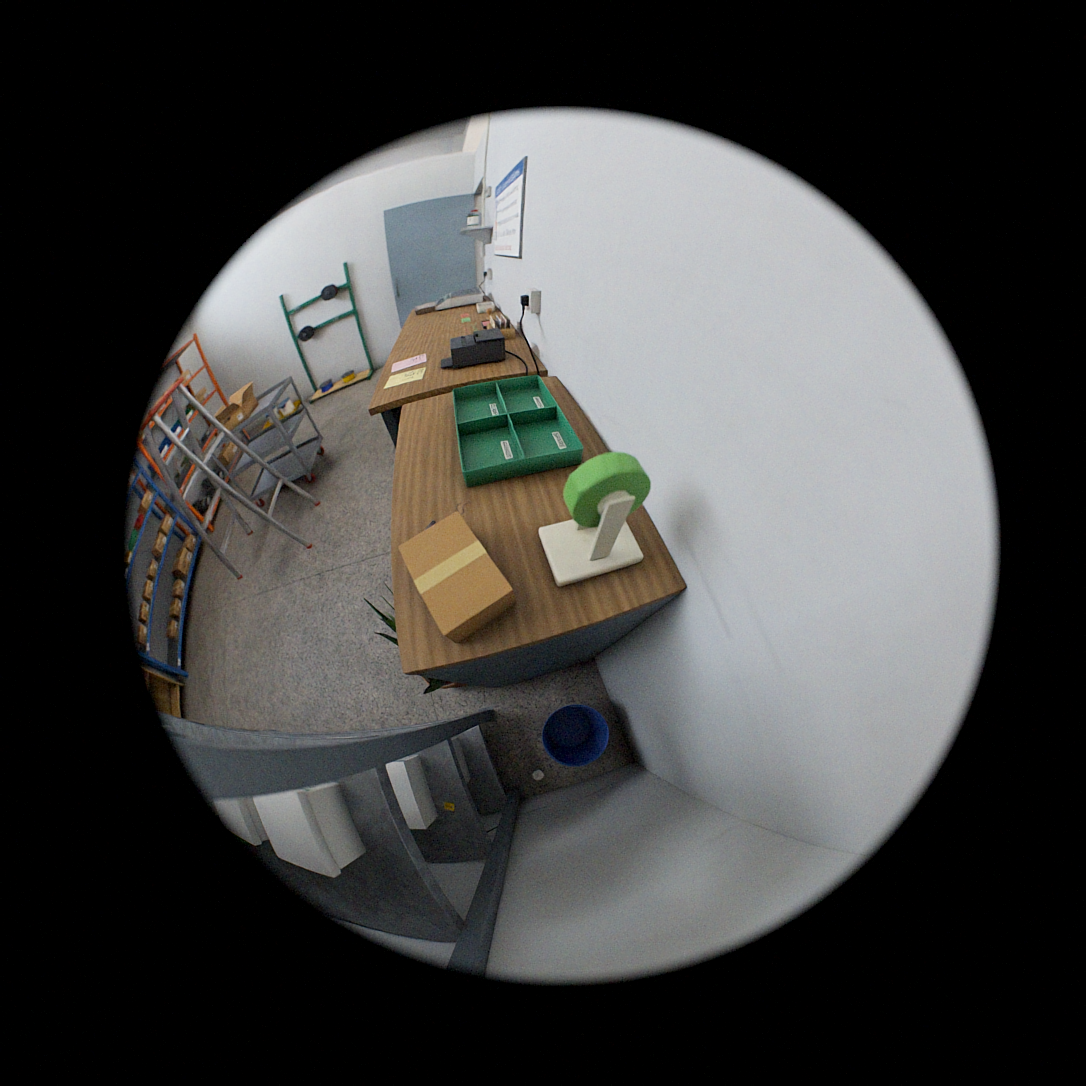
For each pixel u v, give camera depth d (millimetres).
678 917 115
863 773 104
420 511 482
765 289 144
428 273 1770
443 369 816
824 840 105
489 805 762
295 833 97
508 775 940
